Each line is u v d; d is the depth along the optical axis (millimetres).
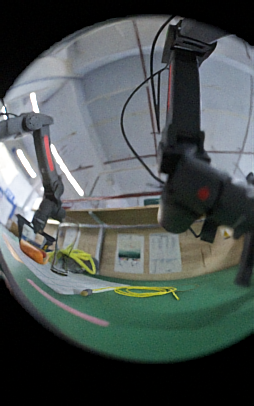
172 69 104
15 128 73
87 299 85
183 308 82
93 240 772
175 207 118
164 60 118
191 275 529
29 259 117
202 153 147
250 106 1607
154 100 154
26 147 2163
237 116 1859
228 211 87
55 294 51
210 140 2678
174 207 119
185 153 99
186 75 106
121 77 1475
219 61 894
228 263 515
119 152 3004
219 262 541
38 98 922
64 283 112
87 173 3521
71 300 59
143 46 702
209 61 988
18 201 1941
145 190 4227
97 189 4154
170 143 141
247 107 1669
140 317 62
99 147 2713
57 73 524
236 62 608
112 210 688
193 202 103
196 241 683
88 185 3972
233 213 85
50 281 82
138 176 3705
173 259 625
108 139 2673
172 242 709
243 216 80
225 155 3001
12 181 1649
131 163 3308
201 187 94
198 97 121
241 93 1418
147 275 570
